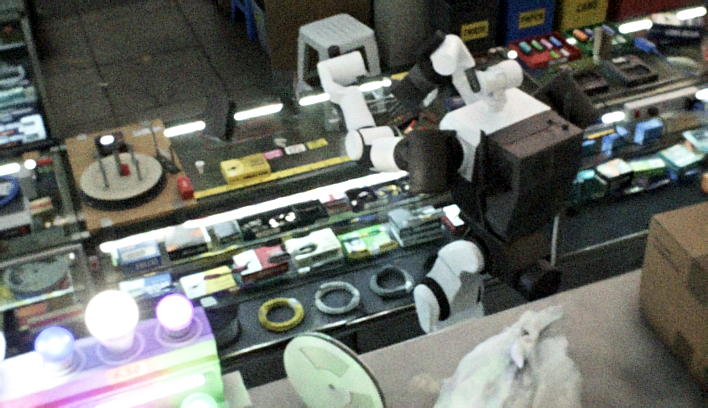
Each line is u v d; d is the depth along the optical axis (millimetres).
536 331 1327
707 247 1425
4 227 2537
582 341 1553
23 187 2638
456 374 1368
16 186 2656
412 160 2234
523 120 2290
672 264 1465
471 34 4710
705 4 3495
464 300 2816
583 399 1454
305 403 1470
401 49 4963
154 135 2773
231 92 5080
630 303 1621
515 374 1308
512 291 3324
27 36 3846
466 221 2523
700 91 3121
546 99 2405
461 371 1361
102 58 5459
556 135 2232
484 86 2257
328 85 2567
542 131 2249
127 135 2939
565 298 1638
